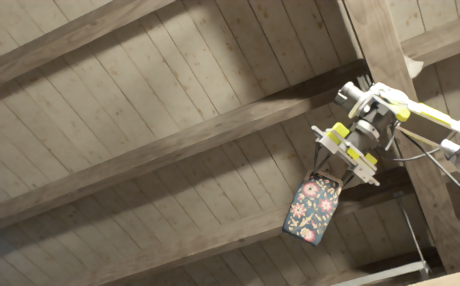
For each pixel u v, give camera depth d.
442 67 2.848
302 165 3.312
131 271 3.763
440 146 1.288
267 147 3.218
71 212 3.599
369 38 2.297
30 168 3.341
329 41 2.752
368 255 3.875
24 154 3.267
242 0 2.609
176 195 3.490
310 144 3.200
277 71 2.869
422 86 2.927
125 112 3.055
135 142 3.200
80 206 3.562
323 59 2.821
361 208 3.297
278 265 3.961
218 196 3.492
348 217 3.615
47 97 2.992
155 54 2.808
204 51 2.793
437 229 3.090
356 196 3.290
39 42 2.665
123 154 3.244
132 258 3.860
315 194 1.162
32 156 3.277
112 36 2.741
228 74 2.885
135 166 3.082
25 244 3.815
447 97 2.973
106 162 3.270
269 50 2.787
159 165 3.075
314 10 2.642
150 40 2.755
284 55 2.806
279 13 2.653
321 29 2.708
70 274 4.042
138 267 3.759
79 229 3.711
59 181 3.372
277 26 2.698
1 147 3.231
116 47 2.782
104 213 3.605
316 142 1.199
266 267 3.976
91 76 2.900
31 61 2.634
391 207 3.549
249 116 2.902
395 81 2.437
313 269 3.987
